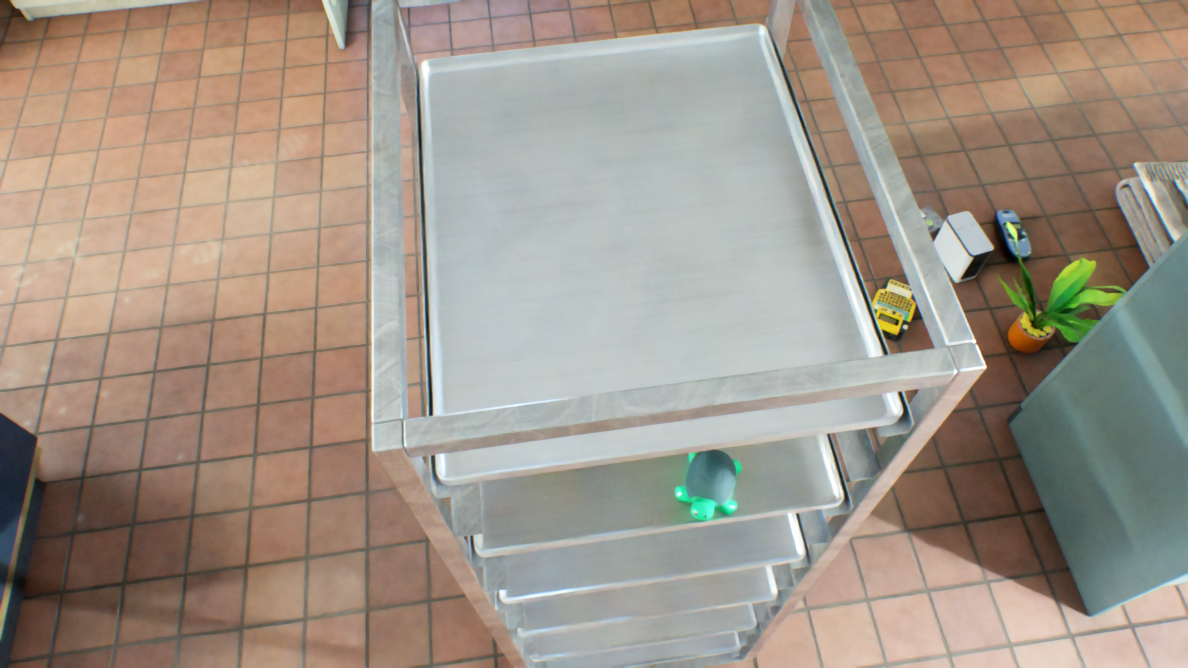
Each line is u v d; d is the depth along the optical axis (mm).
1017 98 2906
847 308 861
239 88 2987
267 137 2863
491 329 854
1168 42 3039
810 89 2942
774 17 1042
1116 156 2764
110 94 2982
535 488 1014
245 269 2582
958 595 2050
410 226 2658
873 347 831
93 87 3001
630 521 991
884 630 2011
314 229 2657
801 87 2948
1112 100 2895
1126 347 1767
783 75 1013
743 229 914
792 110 988
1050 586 2058
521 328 854
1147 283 1680
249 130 2881
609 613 1395
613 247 904
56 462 2264
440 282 884
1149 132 2817
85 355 2434
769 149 973
